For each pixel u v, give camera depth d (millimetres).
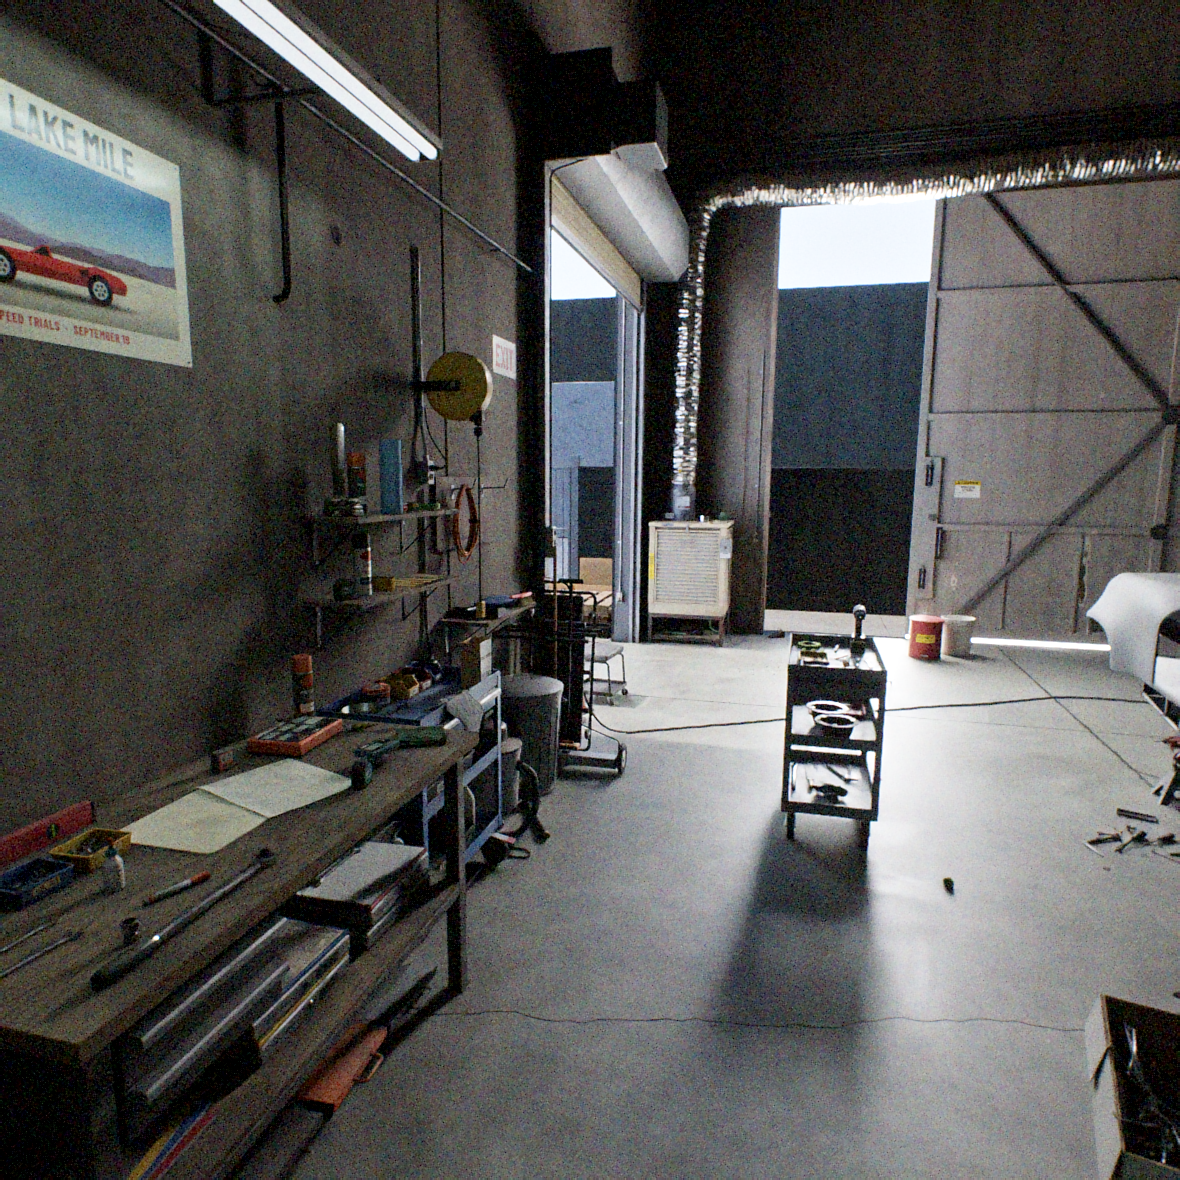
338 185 2941
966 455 8296
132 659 2133
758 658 7666
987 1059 2404
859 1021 2567
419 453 3653
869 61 7758
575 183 5156
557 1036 2486
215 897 1567
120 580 2084
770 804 4258
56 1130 1360
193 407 2301
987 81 7534
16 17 1746
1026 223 7852
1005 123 7516
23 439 1808
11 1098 1377
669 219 6606
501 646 4778
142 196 2091
